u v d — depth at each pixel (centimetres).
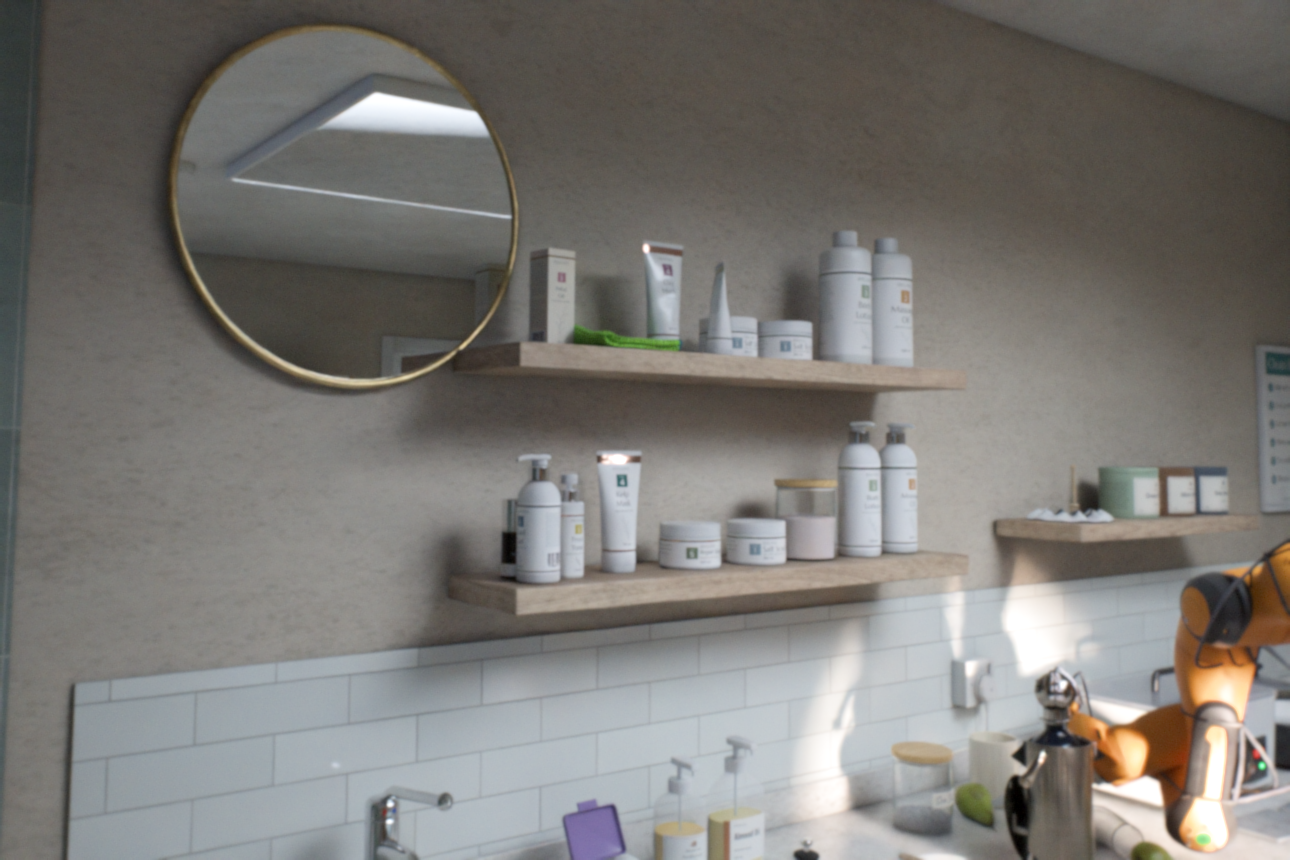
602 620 177.2
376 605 156.3
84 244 137.9
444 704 160.4
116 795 135.6
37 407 133.9
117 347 139.3
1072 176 255.7
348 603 154.1
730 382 182.5
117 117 140.9
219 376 146.1
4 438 131.1
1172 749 178.1
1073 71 258.3
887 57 222.7
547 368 151.3
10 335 132.0
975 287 233.9
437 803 130.8
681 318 189.6
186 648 141.9
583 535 160.2
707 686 187.2
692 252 191.8
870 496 191.4
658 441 185.4
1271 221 307.0
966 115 235.5
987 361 234.8
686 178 192.0
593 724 174.2
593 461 178.0
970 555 228.1
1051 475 244.9
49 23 137.1
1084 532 216.6
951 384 197.0
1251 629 157.3
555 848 168.2
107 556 137.3
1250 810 204.3
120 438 138.9
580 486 176.4
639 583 157.1
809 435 204.8
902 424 201.1
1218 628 157.6
